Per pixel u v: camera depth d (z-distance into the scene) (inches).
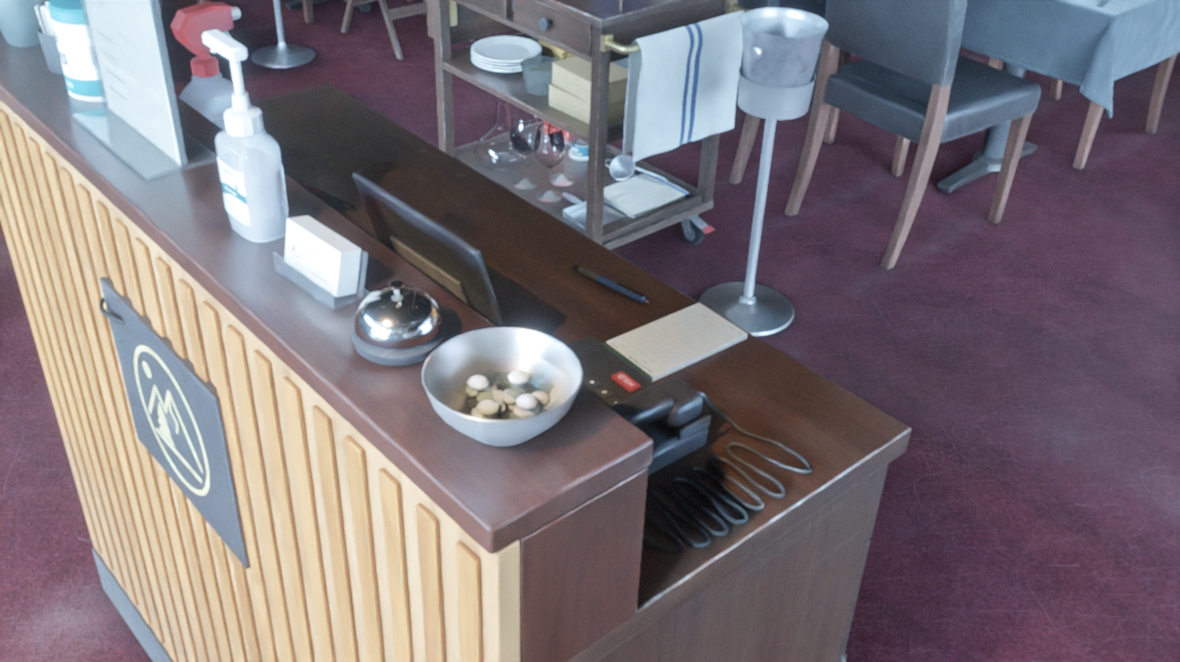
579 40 114.14
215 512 54.66
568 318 57.40
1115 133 170.62
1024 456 106.43
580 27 113.33
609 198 133.68
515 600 35.45
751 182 152.64
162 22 196.24
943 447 107.10
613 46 110.61
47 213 60.53
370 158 71.99
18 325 118.51
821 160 159.20
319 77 178.13
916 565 94.10
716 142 130.97
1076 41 126.54
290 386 41.55
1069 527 98.60
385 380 38.87
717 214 144.64
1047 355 120.60
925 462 105.18
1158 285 133.61
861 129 168.69
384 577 41.57
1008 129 153.53
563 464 35.55
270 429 44.90
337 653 49.13
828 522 49.83
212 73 62.04
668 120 117.35
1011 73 149.09
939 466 104.77
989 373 117.46
